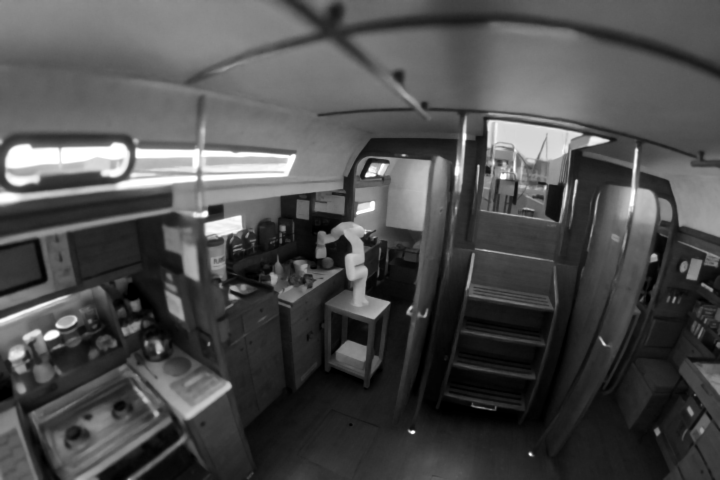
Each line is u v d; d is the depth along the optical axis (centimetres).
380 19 45.2
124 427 65.1
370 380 228.5
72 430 53.8
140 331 113.0
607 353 111.4
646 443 112.0
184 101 79.0
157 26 36.8
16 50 21.4
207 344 105.0
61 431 52.5
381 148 226.5
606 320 122.9
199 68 63.5
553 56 47.0
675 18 17.8
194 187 108.8
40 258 69.2
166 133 83.2
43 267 70.6
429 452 153.2
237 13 39.5
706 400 68.7
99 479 46.9
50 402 59.7
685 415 90.6
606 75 46.3
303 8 32.1
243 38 50.4
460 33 47.3
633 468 97.4
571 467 118.9
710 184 89.3
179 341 120.1
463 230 213.1
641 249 99.1
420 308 156.8
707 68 21.8
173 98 74.2
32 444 35.6
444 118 144.7
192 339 112.6
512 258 198.7
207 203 117.2
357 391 213.9
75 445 50.4
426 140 211.1
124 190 76.2
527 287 191.6
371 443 161.6
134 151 74.1
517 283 194.9
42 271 70.1
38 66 29.6
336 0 38.4
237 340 148.7
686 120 47.4
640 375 145.9
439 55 60.7
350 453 152.2
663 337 146.4
